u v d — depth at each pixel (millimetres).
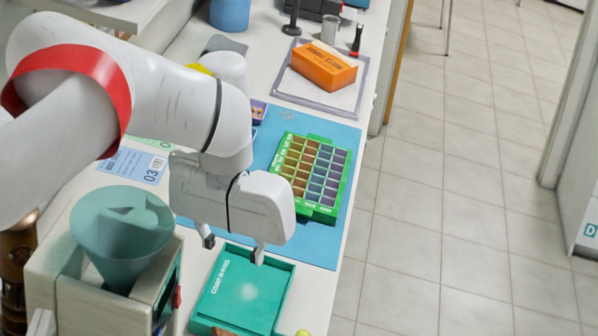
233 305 1320
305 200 1587
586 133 3356
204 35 2194
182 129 800
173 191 1069
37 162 586
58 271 1000
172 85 788
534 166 3888
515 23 5640
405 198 3419
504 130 4150
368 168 3564
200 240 1460
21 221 1065
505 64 4927
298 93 1985
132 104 669
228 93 844
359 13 2555
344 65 2051
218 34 2172
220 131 838
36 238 1109
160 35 2007
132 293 995
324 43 2294
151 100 777
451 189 3552
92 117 622
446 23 5308
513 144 4038
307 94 1990
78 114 608
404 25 3668
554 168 3672
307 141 1790
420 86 4385
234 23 2227
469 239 3254
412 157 3720
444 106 4238
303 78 2060
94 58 626
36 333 860
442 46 4945
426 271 3024
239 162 990
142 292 1001
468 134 4026
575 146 3506
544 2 6267
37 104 586
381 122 3841
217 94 824
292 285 1406
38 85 635
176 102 789
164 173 1614
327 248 1510
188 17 2259
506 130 4155
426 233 3233
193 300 1326
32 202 602
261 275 1397
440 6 5573
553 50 5355
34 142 578
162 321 1071
